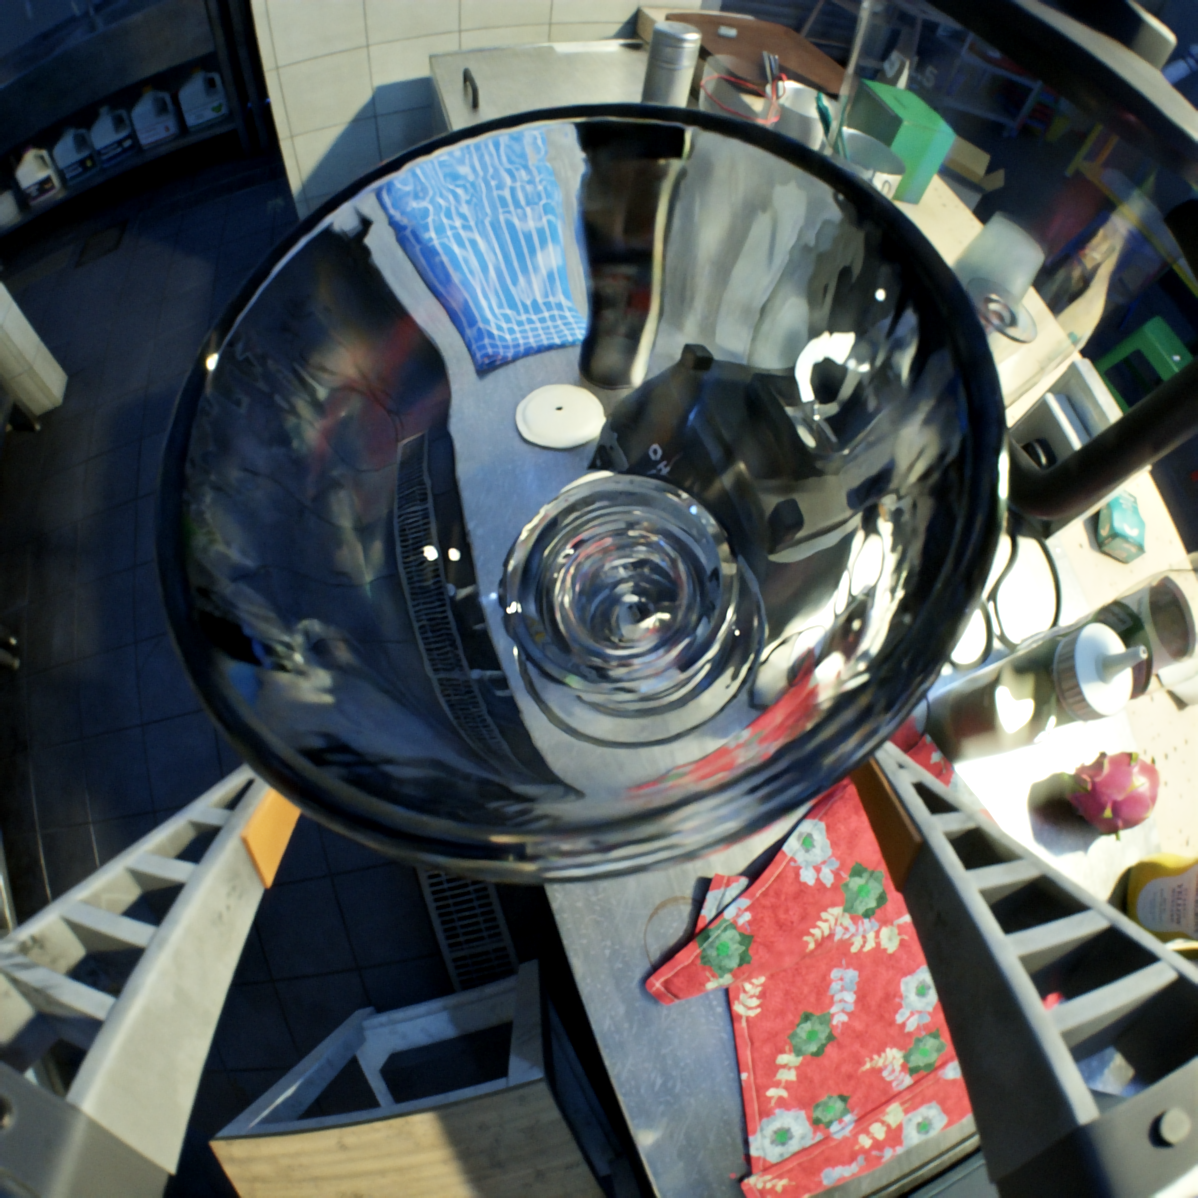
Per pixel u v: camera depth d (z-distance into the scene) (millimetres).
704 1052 377
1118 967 51
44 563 1286
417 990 1095
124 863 63
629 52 1001
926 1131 344
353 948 1109
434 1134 456
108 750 1164
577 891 412
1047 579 543
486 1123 467
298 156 1145
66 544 1313
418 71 1048
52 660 1208
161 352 1546
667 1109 359
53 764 1124
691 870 424
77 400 1465
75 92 1185
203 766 1191
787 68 890
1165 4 1611
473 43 1019
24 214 1536
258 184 1864
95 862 1068
